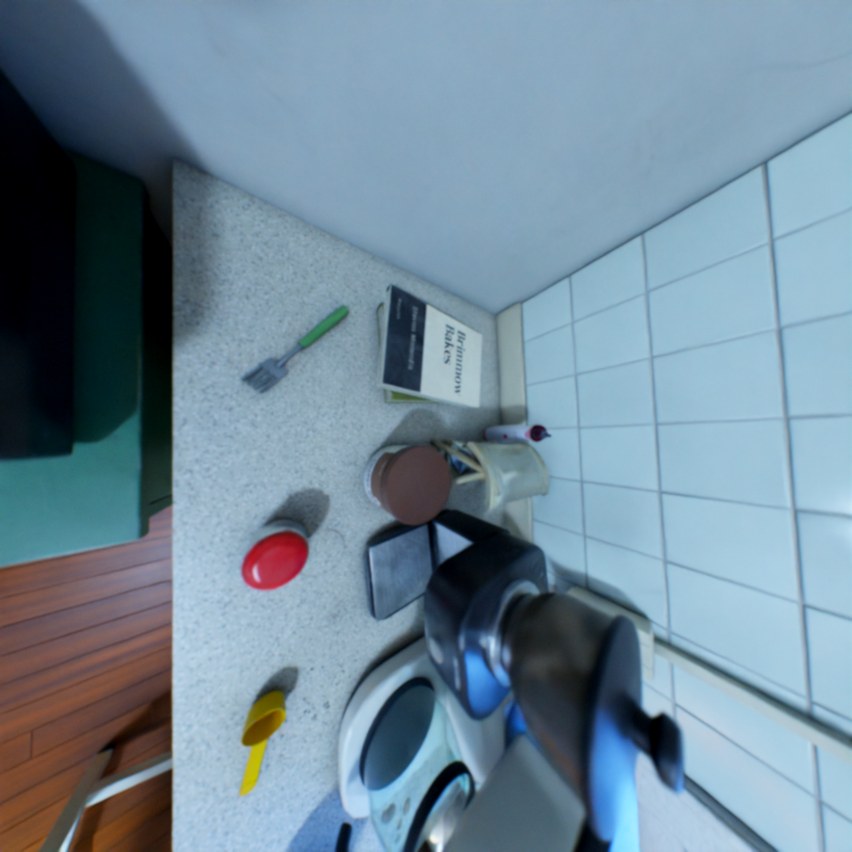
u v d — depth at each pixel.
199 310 0.246
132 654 0.741
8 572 0.620
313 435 0.310
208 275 0.252
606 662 0.150
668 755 0.136
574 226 0.340
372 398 0.365
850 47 0.186
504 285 0.470
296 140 0.232
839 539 0.230
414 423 0.413
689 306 0.313
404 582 0.359
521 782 0.224
